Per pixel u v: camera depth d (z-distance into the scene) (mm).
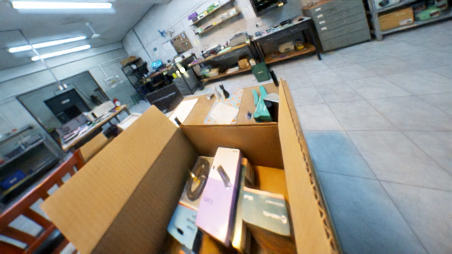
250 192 207
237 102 688
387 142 666
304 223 90
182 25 3266
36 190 612
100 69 4122
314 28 1826
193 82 3056
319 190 247
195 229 257
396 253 401
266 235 168
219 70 3001
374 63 1210
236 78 2577
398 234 428
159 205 297
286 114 155
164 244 272
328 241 57
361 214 504
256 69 1912
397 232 432
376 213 489
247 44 2047
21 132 2489
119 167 283
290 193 142
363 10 1457
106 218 222
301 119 1063
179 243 262
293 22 1838
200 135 403
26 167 2398
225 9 2619
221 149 366
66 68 3420
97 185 245
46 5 1620
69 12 2020
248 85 2078
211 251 233
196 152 458
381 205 500
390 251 409
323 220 63
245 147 332
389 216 469
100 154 281
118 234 223
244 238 209
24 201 573
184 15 3091
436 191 466
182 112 879
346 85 1146
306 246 86
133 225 245
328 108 1031
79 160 808
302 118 1067
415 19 1334
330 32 1690
